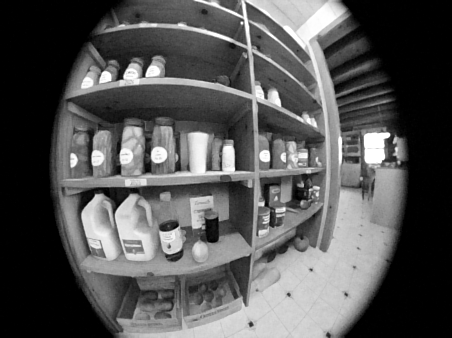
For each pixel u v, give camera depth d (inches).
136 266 9.31
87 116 7.56
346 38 17.22
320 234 30.29
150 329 8.17
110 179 7.62
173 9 9.68
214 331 11.73
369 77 25.35
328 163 28.93
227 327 12.64
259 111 18.16
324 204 30.16
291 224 21.25
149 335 7.63
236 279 22.30
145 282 16.71
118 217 9.30
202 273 23.15
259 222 18.36
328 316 8.79
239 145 19.78
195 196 19.41
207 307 15.27
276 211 20.38
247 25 13.92
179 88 11.02
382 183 23.10
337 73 38.09
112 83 6.66
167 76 18.35
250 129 15.84
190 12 11.19
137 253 10.13
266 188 28.28
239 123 19.40
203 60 16.17
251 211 16.17
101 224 8.55
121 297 9.76
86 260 5.47
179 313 12.99
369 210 37.49
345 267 17.19
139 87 8.71
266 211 19.35
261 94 17.19
